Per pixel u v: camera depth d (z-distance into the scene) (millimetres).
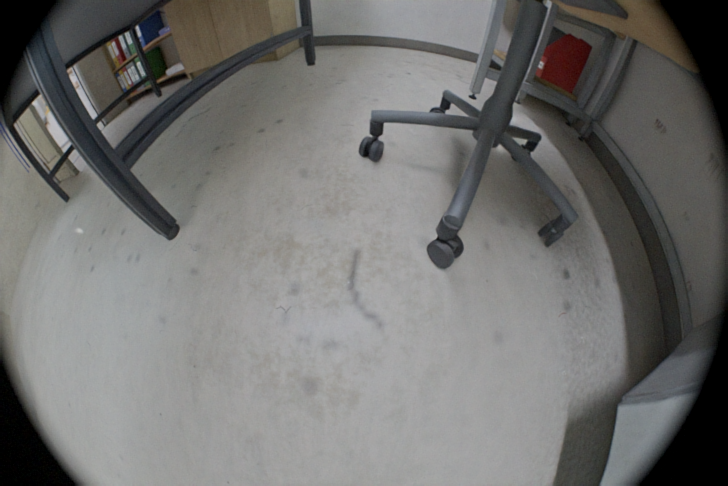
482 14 800
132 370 205
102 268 307
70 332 189
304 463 175
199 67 975
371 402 229
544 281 309
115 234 363
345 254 346
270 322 286
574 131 701
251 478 149
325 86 715
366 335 279
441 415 213
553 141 592
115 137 759
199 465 142
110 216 398
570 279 306
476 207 399
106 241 350
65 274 273
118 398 161
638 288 261
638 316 220
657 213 248
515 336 264
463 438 189
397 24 1018
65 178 600
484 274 324
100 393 147
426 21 959
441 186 427
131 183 232
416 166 459
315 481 159
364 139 433
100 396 143
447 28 966
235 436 187
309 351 266
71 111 83
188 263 331
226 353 255
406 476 163
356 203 401
